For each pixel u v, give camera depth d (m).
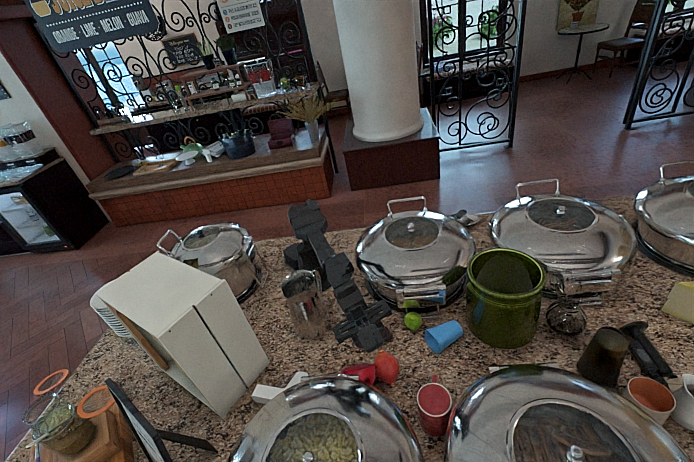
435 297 1.025
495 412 0.652
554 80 5.638
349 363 1.005
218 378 0.898
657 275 1.054
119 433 0.902
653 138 3.511
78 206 3.962
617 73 5.338
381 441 0.650
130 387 1.082
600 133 3.817
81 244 3.942
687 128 3.547
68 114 3.786
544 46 5.564
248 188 3.763
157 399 1.028
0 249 4.053
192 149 3.875
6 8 3.138
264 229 3.485
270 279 1.390
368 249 1.152
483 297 0.886
